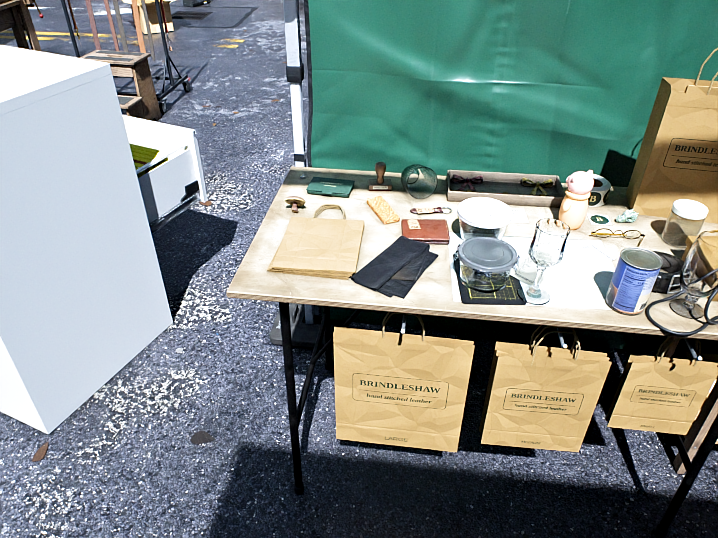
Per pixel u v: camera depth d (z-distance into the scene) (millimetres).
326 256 1263
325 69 1642
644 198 1423
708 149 1322
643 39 1481
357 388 1412
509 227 1398
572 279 1226
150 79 3826
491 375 1353
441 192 1542
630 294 1103
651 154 1358
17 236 1543
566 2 1444
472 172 1578
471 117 1652
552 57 1539
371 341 1313
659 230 1389
